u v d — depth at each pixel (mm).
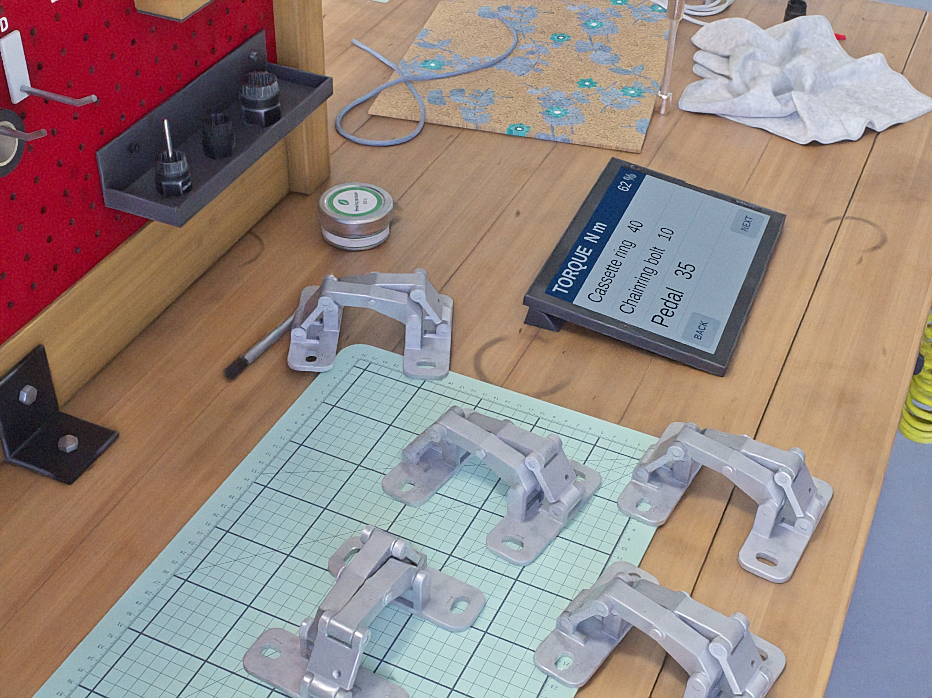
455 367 1064
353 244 1185
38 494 941
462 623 845
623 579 815
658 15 1598
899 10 1635
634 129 1373
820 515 932
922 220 1253
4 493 941
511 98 1421
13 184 897
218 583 875
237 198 1177
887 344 1100
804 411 1030
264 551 898
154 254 1076
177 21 960
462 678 818
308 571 885
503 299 1139
